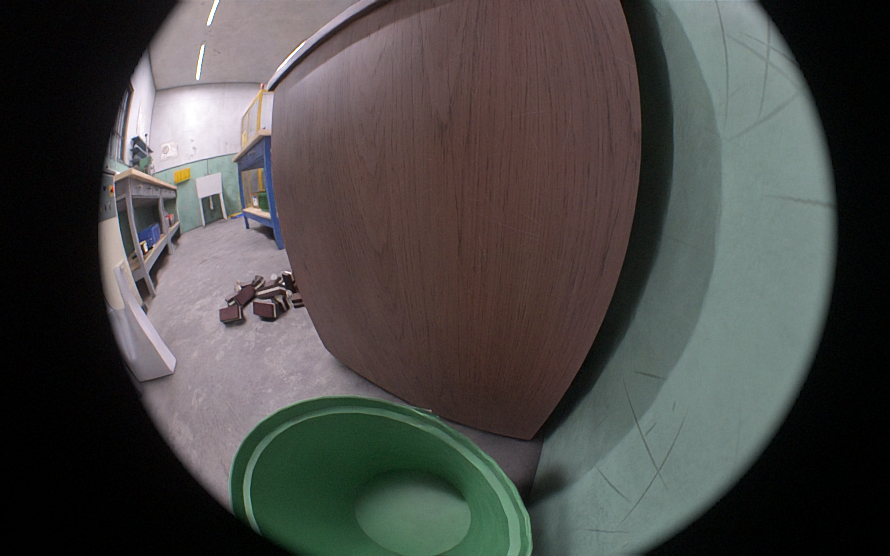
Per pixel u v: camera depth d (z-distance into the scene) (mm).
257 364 333
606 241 138
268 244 1222
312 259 303
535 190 149
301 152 241
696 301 69
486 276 184
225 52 810
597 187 131
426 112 160
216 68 941
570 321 167
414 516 108
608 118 113
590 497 51
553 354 184
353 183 212
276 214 1086
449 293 206
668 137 107
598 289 150
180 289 400
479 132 150
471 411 276
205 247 1004
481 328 205
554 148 135
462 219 177
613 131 115
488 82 135
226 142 1999
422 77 151
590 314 158
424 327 237
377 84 167
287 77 220
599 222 137
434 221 187
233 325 422
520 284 175
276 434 88
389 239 214
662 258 119
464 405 275
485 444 278
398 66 154
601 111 114
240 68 1414
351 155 203
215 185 1749
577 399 215
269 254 1056
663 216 123
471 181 164
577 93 116
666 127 107
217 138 1770
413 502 138
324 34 159
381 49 153
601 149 122
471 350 221
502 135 145
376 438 177
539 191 148
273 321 526
